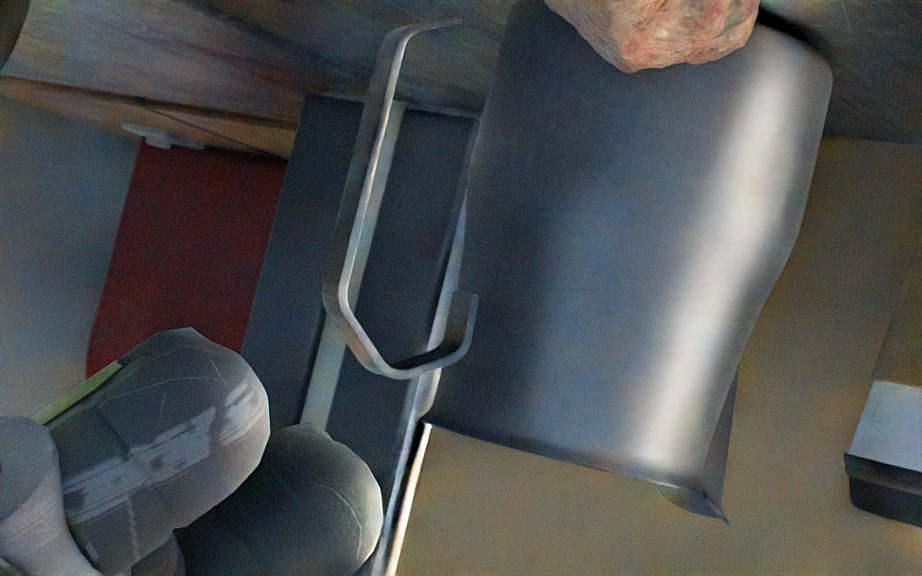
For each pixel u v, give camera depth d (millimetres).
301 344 657
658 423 391
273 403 659
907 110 454
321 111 672
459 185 630
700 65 384
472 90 597
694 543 516
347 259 389
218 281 1022
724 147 386
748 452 512
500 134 403
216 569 143
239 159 1030
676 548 520
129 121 1027
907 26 369
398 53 392
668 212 383
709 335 395
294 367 657
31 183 1099
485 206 405
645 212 383
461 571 563
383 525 627
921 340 421
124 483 127
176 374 131
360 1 489
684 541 518
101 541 127
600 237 385
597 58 388
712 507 422
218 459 131
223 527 144
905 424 418
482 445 567
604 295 386
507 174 398
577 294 387
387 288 639
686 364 392
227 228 1025
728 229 388
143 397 130
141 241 1062
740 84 387
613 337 386
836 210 510
